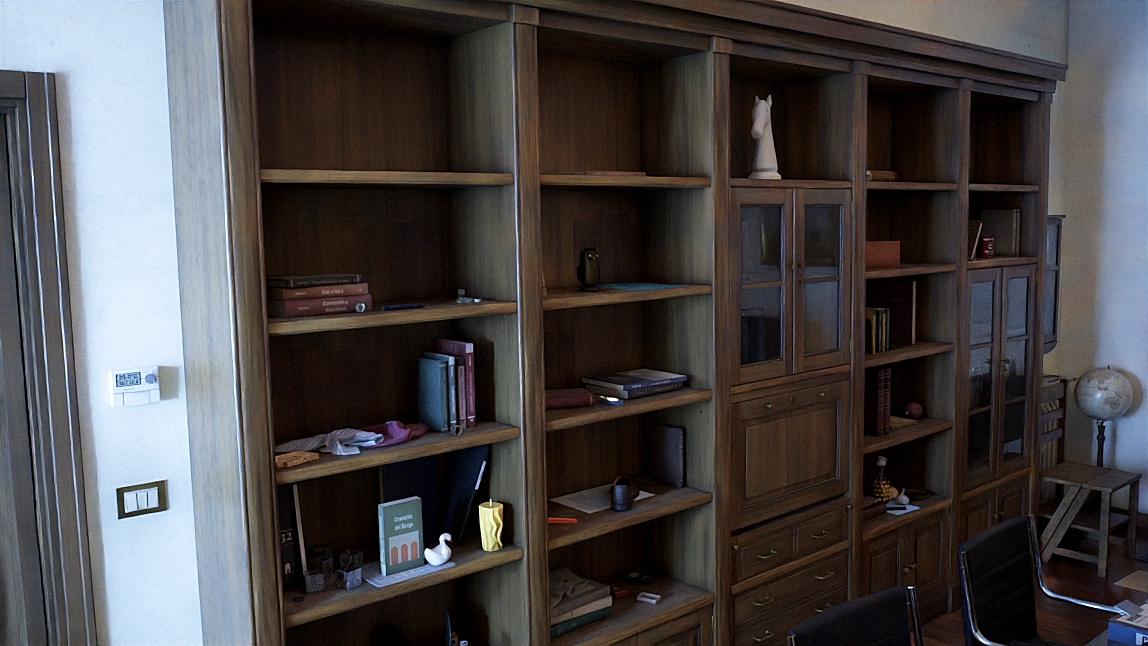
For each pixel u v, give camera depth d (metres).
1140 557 4.983
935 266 4.109
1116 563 4.941
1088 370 5.667
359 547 2.773
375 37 2.697
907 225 4.388
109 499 2.334
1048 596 3.114
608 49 3.049
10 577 2.514
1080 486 4.816
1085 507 5.168
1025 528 3.120
